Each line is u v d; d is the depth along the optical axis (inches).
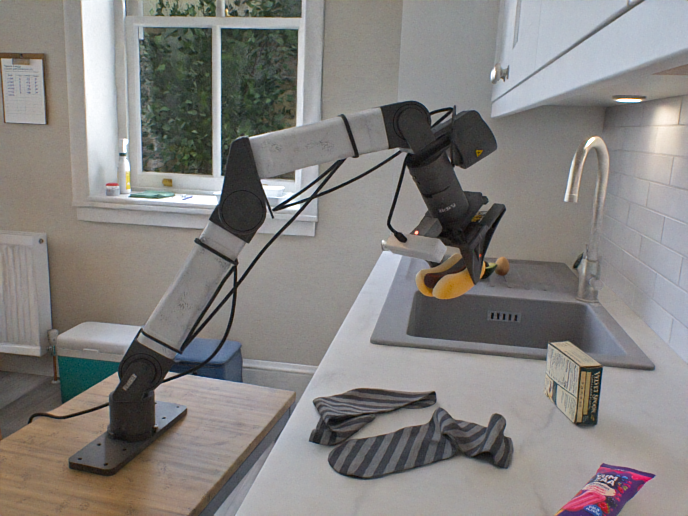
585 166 75.12
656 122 54.82
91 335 110.68
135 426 34.09
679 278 47.05
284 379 116.47
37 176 117.86
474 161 34.05
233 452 34.21
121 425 33.97
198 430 36.49
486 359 43.81
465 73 75.39
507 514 26.04
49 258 120.87
